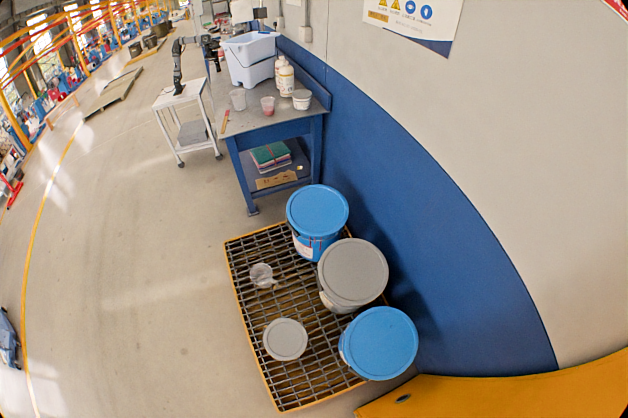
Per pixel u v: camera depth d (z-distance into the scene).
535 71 0.236
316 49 1.088
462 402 0.460
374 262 0.961
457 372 0.706
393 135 0.791
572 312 0.236
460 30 0.354
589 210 0.202
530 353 0.351
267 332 0.915
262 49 1.217
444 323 0.773
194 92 1.484
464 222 0.585
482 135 0.439
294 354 0.862
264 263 1.477
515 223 0.408
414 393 0.777
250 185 1.639
